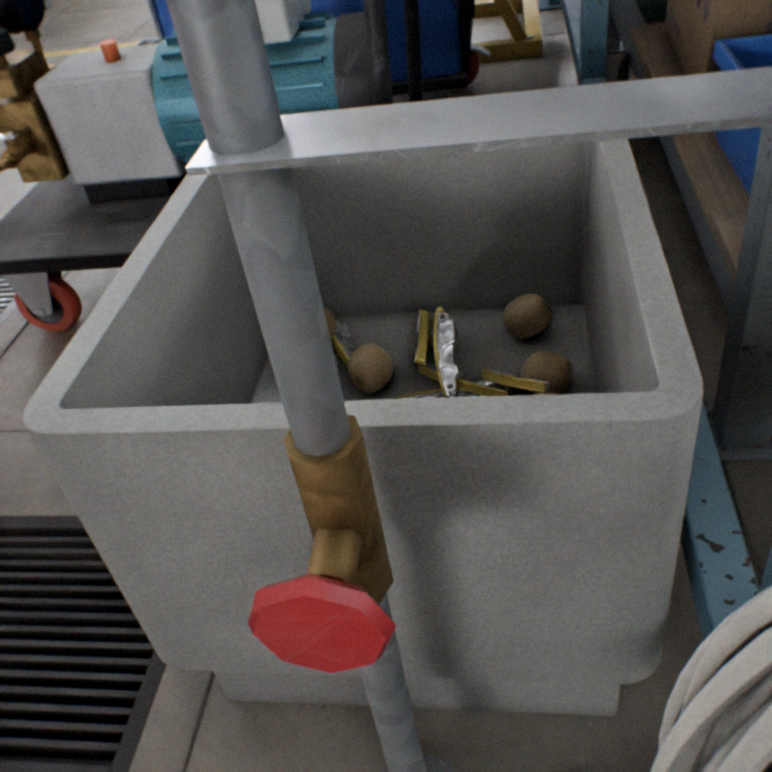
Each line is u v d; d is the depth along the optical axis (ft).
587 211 2.586
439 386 2.614
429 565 1.610
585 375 2.552
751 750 0.898
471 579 1.624
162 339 2.024
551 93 0.860
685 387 1.335
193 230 2.241
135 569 1.744
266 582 1.717
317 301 1.004
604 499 1.424
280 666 1.942
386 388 2.645
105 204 3.978
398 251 2.787
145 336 1.933
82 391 1.647
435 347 2.615
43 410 1.545
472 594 1.657
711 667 1.014
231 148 0.846
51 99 3.654
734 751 0.932
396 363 2.745
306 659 1.159
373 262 2.829
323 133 0.863
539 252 2.724
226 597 1.773
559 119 0.801
